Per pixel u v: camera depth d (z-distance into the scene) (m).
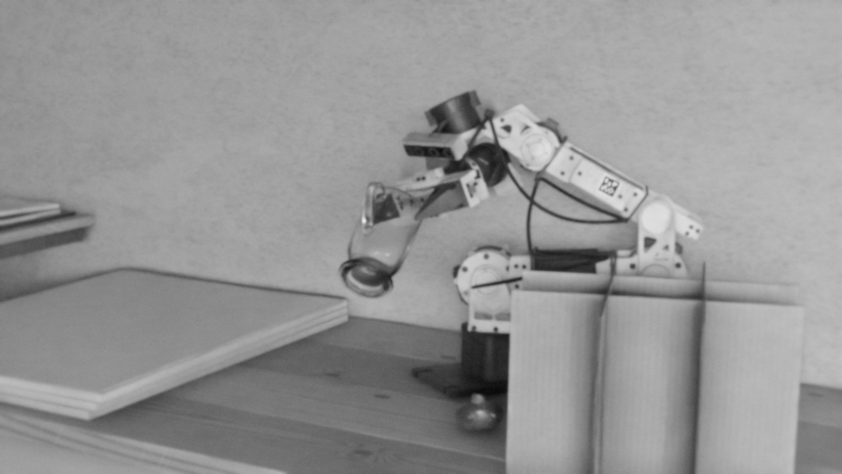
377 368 2.121
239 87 2.498
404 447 1.778
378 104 2.372
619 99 2.172
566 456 1.661
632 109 2.164
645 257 1.977
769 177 2.081
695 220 2.001
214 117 2.533
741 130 2.090
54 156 2.723
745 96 2.080
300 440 1.797
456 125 1.995
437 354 2.203
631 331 1.622
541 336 1.641
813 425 1.893
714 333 1.605
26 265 2.799
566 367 1.643
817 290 2.072
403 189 1.996
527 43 2.229
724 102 2.096
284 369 2.108
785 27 2.038
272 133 2.480
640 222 1.970
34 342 2.100
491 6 2.249
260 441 1.791
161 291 2.435
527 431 1.665
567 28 2.194
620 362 1.630
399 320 2.414
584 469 1.660
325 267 2.469
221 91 2.518
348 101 2.398
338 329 2.342
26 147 2.754
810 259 2.070
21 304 2.327
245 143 2.510
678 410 1.627
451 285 2.357
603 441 1.650
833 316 2.067
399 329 2.349
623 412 1.640
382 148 2.380
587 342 1.633
